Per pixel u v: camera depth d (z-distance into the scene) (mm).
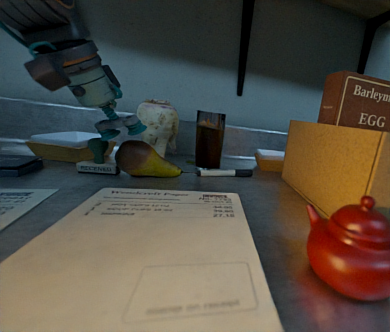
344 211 205
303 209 377
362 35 776
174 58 617
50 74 222
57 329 133
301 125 463
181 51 617
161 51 603
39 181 335
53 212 258
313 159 406
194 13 601
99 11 539
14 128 521
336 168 337
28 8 231
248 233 272
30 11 234
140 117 485
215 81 668
